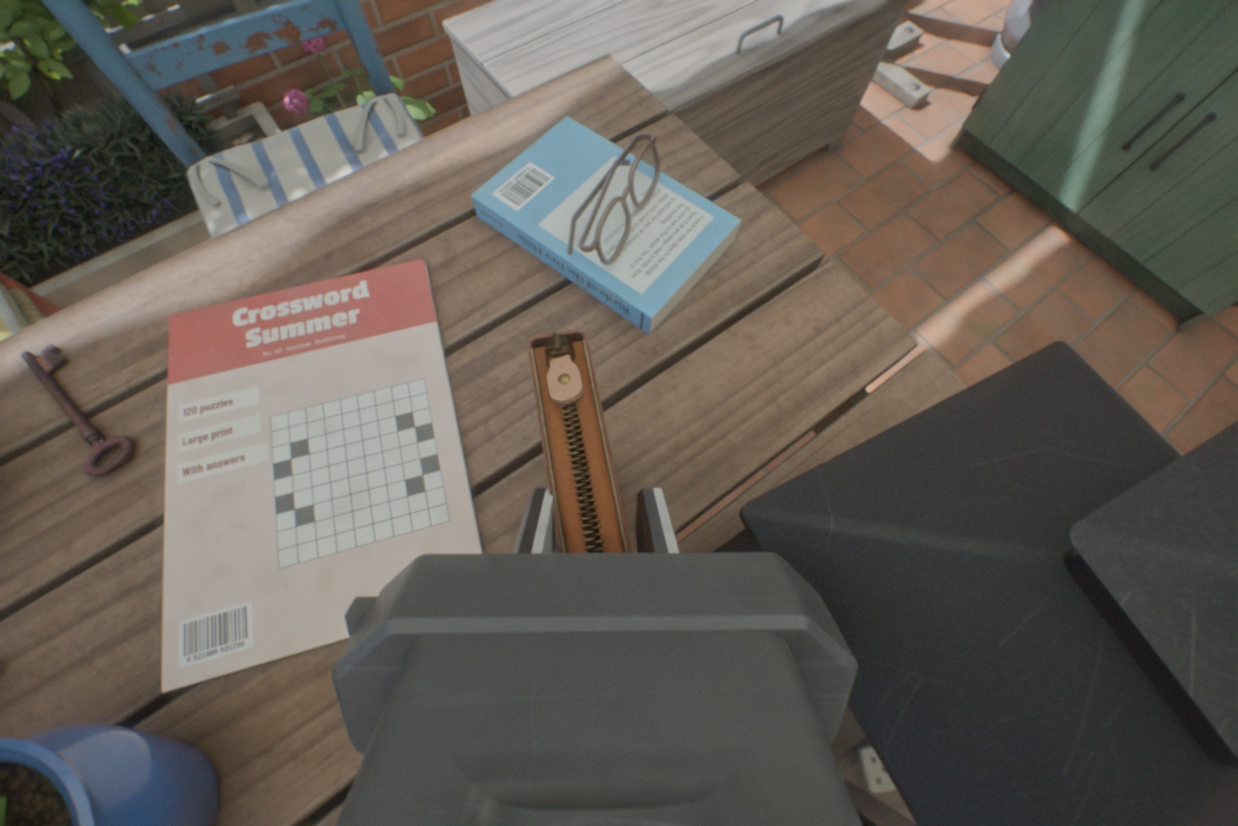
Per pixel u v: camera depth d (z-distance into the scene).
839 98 1.334
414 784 0.081
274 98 1.184
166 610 0.342
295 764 0.317
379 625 0.111
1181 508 0.112
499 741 0.088
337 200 0.482
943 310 1.341
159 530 0.367
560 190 0.459
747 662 0.104
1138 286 1.392
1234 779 0.114
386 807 0.078
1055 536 0.132
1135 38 1.096
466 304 0.443
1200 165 1.124
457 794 0.080
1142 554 0.107
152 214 1.009
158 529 0.367
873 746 0.153
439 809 0.078
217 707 0.327
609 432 0.403
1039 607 0.129
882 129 1.585
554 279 0.455
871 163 1.530
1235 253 1.156
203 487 0.373
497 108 0.532
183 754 0.290
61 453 0.386
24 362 0.413
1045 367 0.191
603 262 0.414
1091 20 1.137
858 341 0.439
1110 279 1.394
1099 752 0.122
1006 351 1.301
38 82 0.926
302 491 0.374
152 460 0.386
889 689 0.148
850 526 0.155
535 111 0.532
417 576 0.121
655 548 0.153
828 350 0.435
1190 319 1.309
